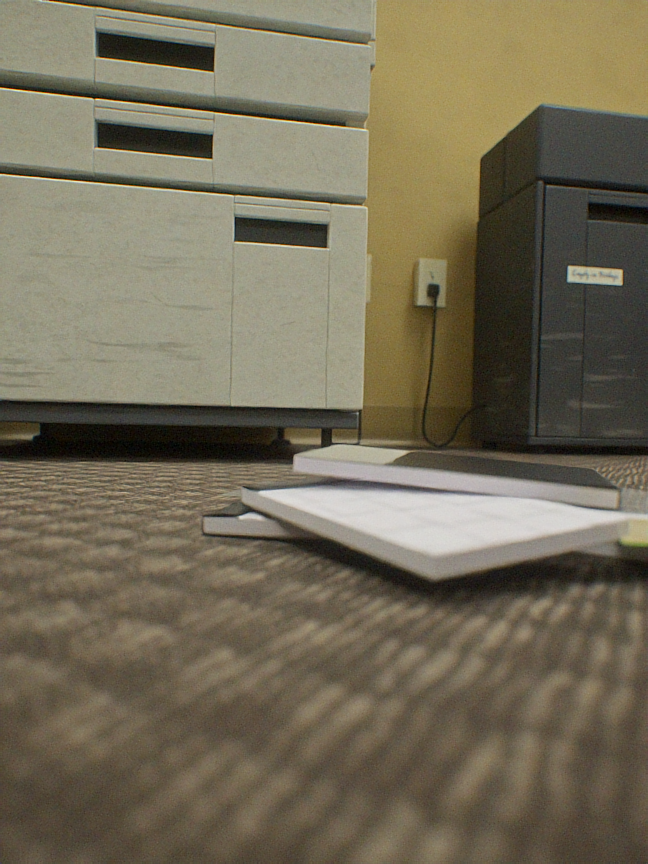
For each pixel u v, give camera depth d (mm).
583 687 170
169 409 907
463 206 1674
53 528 379
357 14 922
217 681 168
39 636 198
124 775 124
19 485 590
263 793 119
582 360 1357
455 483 352
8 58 836
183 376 888
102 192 862
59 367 858
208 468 821
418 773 127
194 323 889
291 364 916
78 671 172
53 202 851
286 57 903
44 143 847
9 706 151
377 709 154
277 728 143
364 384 1637
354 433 1632
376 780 124
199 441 1550
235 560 307
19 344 848
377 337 1640
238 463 917
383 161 1631
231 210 894
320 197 929
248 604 236
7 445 1236
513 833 109
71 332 859
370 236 1630
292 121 909
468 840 107
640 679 176
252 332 904
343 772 126
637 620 229
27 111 842
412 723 147
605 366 1366
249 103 900
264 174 902
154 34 869
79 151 855
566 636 210
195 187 901
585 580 285
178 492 565
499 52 1681
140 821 110
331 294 924
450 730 144
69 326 859
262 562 304
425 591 260
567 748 138
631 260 1370
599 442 1368
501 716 152
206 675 171
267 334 908
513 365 1405
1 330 843
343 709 153
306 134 911
